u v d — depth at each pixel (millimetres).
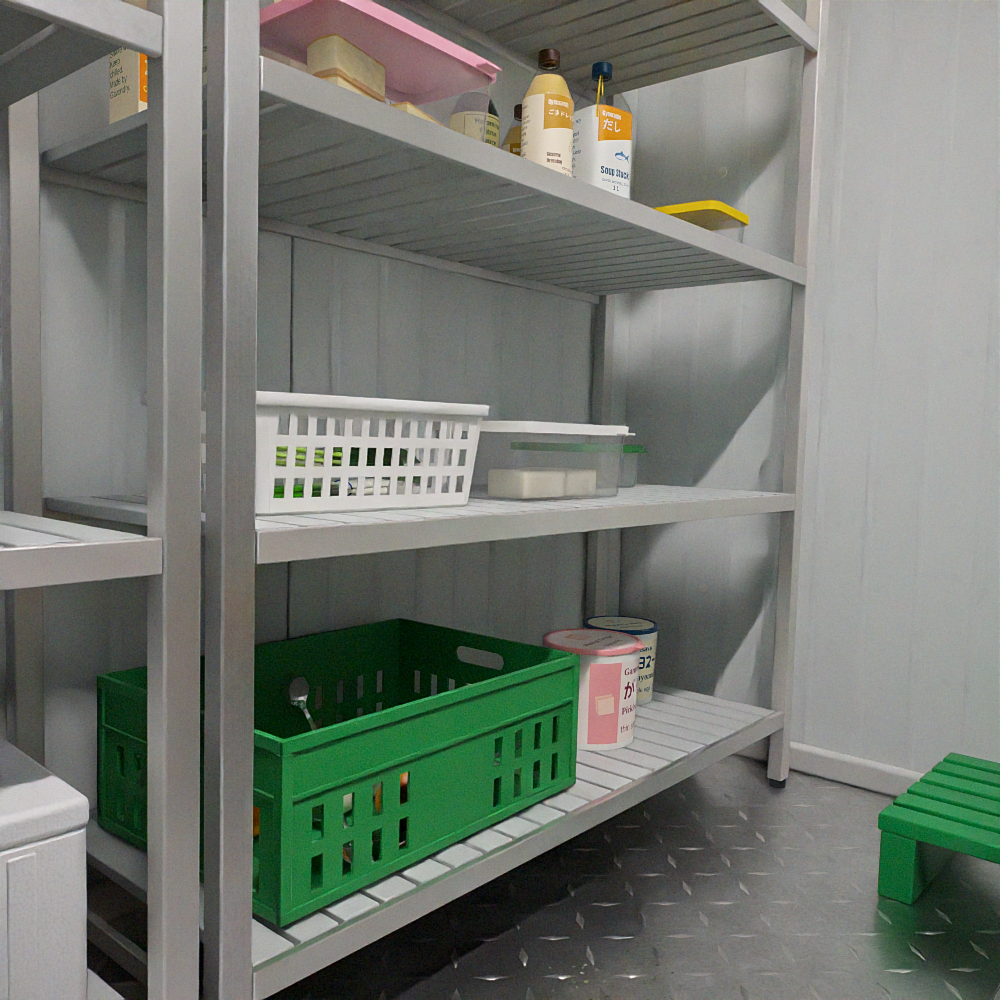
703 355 2012
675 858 1474
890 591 1771
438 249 1551
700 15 1581
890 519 1765
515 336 1826
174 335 760
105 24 700
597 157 1437
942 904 1349
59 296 1155
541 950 1198
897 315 1743
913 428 1732
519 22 1626
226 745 826
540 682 1263
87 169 1127
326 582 1508
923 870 1375
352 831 1005
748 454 1951
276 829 928
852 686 1825
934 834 1315
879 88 1749
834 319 1821
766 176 1902
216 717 825
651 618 2124
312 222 1378
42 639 1137
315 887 1005
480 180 1126
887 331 1756
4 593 1129
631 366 2133
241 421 814
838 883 1405
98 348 1196
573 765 1336
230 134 786
